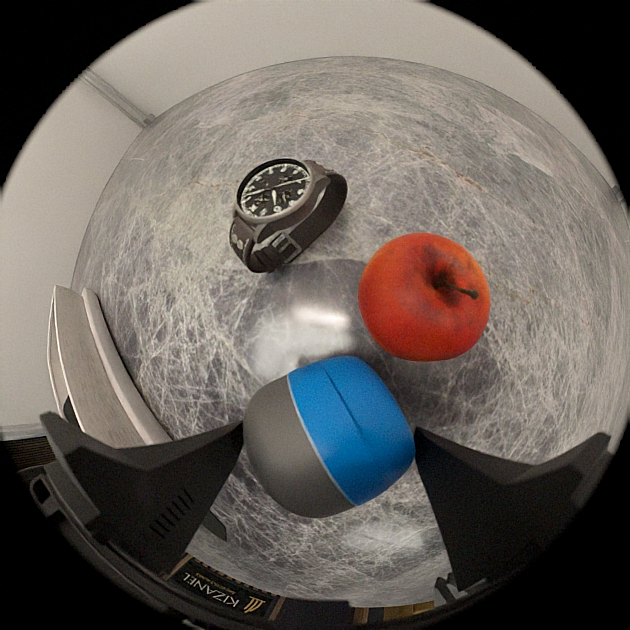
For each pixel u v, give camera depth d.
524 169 0.101
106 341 0.173
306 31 0.111
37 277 0.170
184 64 0.148
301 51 0.170
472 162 0.118
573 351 0.079
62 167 0.131
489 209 0.114
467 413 0.108
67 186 0.180
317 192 0.089
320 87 0.166
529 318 0.100
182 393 0.157
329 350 0.134
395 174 0.134
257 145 0.169
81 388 0.101
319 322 0.137
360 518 0.113
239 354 0.147
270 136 0.167
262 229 0.089
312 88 0.168
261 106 0.181
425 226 0.126
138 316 0.181
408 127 0.135
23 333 0.131
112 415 0.117
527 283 0.102
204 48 0.118
